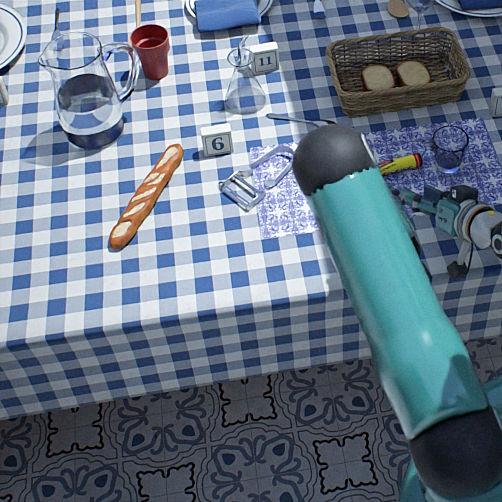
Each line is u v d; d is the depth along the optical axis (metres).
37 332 1.541
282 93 1.933
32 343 1.538
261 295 1.591
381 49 2.022
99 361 1.643
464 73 1.882
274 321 1.645
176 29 2.062
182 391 2.312
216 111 1.898
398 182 1.776
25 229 1.700
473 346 2.398
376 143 1.841
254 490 2.150
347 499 2.137
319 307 1.629
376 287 1.019
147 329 1.573
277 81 1.956
